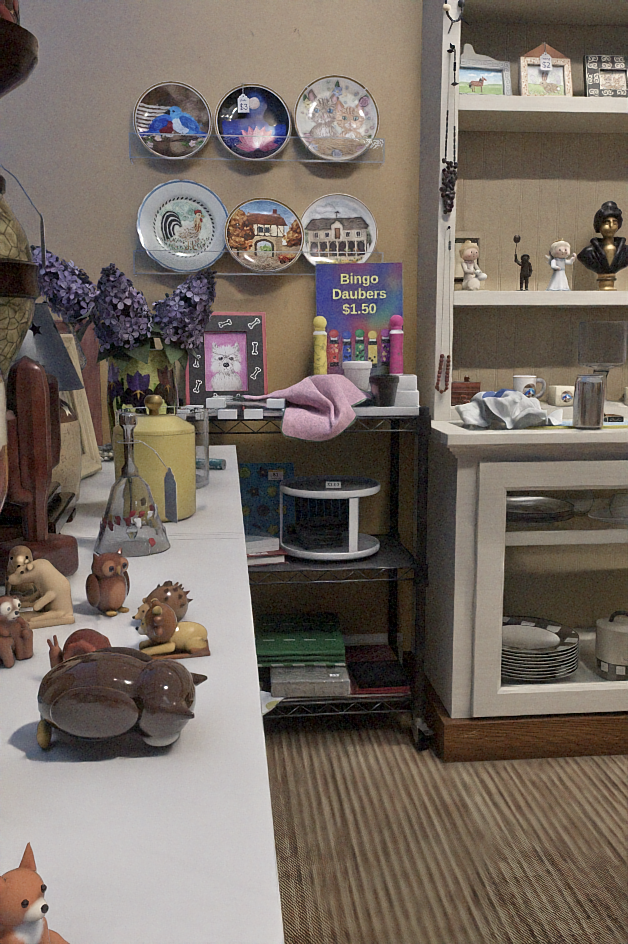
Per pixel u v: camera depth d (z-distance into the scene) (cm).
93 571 53.5
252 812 31.7
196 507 87.8
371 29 217.6
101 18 211.0
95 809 31.9
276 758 201.7
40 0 209.1
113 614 53.6
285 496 229.9
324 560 203.8
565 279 215.4
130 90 214.1
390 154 222.7
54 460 61.9
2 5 67.4
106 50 212.2
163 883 27.6
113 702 34.7
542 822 175.4
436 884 155.8
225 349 216.6
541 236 228.6
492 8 210.0
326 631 220.8
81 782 33.8
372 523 237.3
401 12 217.7
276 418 192.6
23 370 58.5
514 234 227.8
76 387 86.1
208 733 37.9
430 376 215.4
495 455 191.5
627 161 227.9
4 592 58.9
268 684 215.0
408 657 238.8
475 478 192.6
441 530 207.0
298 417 192.9
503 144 224.0
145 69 213.8
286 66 216.9
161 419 80.1
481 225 226.6
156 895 27.0
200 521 81.2
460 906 149.9
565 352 234.1
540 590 244.0
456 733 198.5
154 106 214.4
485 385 233.3
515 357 232.9
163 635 46.2
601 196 228.6
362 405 204.8
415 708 205.3
